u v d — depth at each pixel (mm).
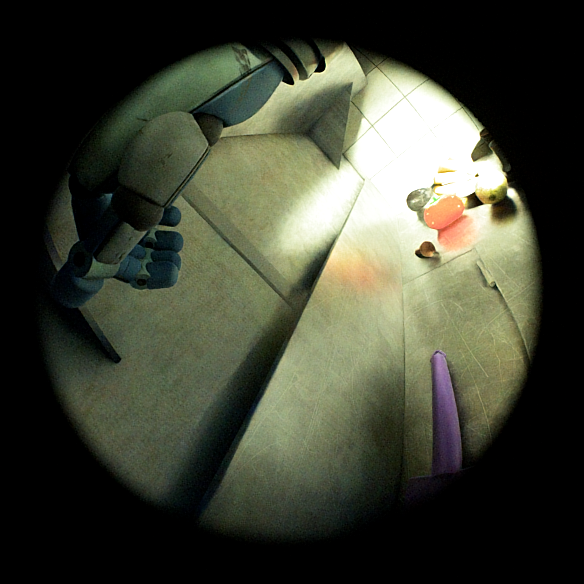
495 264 315
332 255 335
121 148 64
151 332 158
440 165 649
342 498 162
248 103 74
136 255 118
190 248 212
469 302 323
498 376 215
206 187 264
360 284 355
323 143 676
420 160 795
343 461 181
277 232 320
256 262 261
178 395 151
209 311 197
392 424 250
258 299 241
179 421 144
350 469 181
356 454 194
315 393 195
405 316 416
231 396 176
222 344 191
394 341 348
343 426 199
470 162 564
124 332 146
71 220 148
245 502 120
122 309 151
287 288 277
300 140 598
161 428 135
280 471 143
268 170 389
